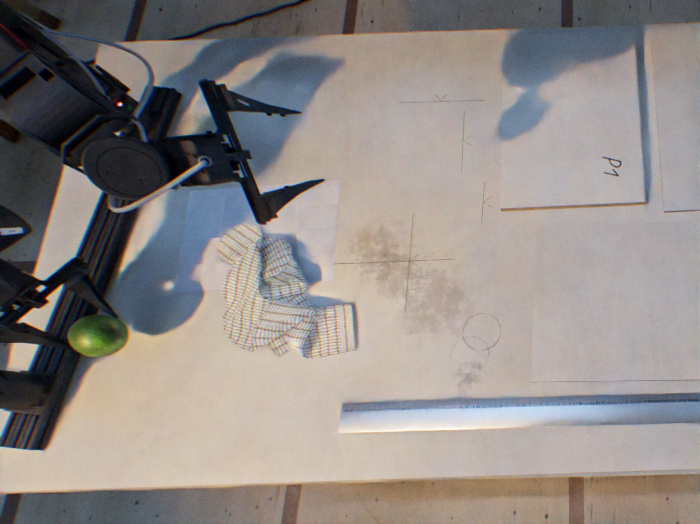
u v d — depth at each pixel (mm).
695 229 890
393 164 936
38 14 1911
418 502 1502
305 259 888
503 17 1967
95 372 839
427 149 944
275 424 814
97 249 874
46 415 804
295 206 915
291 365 839
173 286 877
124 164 490
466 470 792
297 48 1007
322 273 880
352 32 1954
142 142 508
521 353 841
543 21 1961
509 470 792
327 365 838
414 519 1490
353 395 825
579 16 1965
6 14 579
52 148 501
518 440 804
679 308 852
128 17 1984
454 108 967
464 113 964
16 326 727
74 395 829
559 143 931
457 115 963
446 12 1976
